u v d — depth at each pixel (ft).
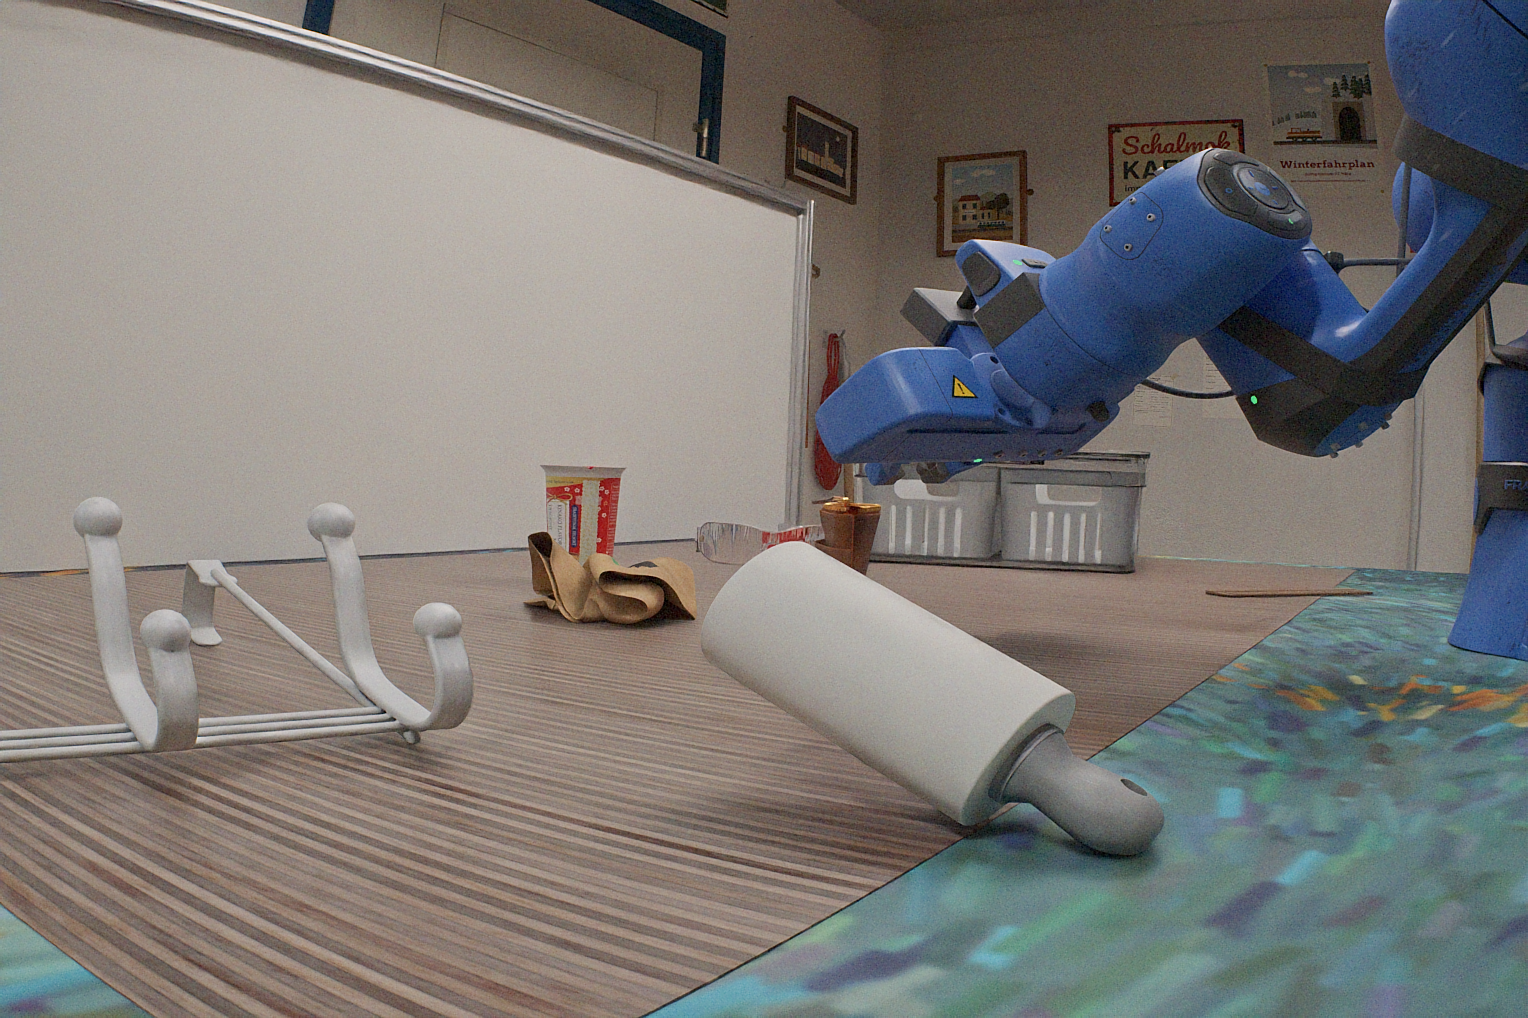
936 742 1.037
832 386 10.047
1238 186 1.778
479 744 1.366
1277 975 0.718
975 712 1.033
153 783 1.075
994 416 2.190
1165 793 1.223
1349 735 1.484
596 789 1.199
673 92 8.116
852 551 2.519
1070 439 2.502
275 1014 0.617
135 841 0.895
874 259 10.773
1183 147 9.239
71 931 0.685
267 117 3.386
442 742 1.363
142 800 1.014
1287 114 8.753
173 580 2.858
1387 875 0.909
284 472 3.603
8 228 2.701
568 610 2.484
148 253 3.102
